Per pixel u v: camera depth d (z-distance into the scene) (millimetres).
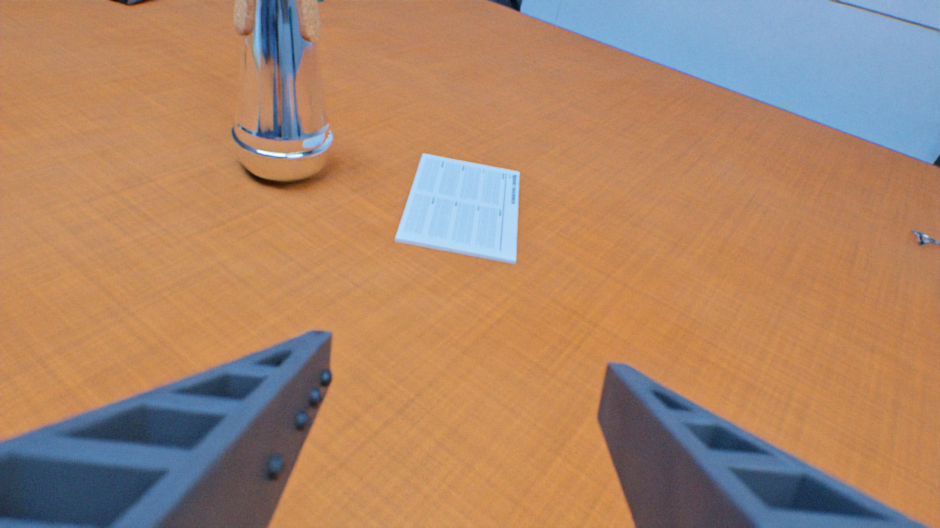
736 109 598
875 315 351
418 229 337
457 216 354
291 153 333
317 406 94
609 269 343
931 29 593
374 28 610
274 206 337
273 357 90
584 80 591
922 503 247
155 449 55
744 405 275
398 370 257
